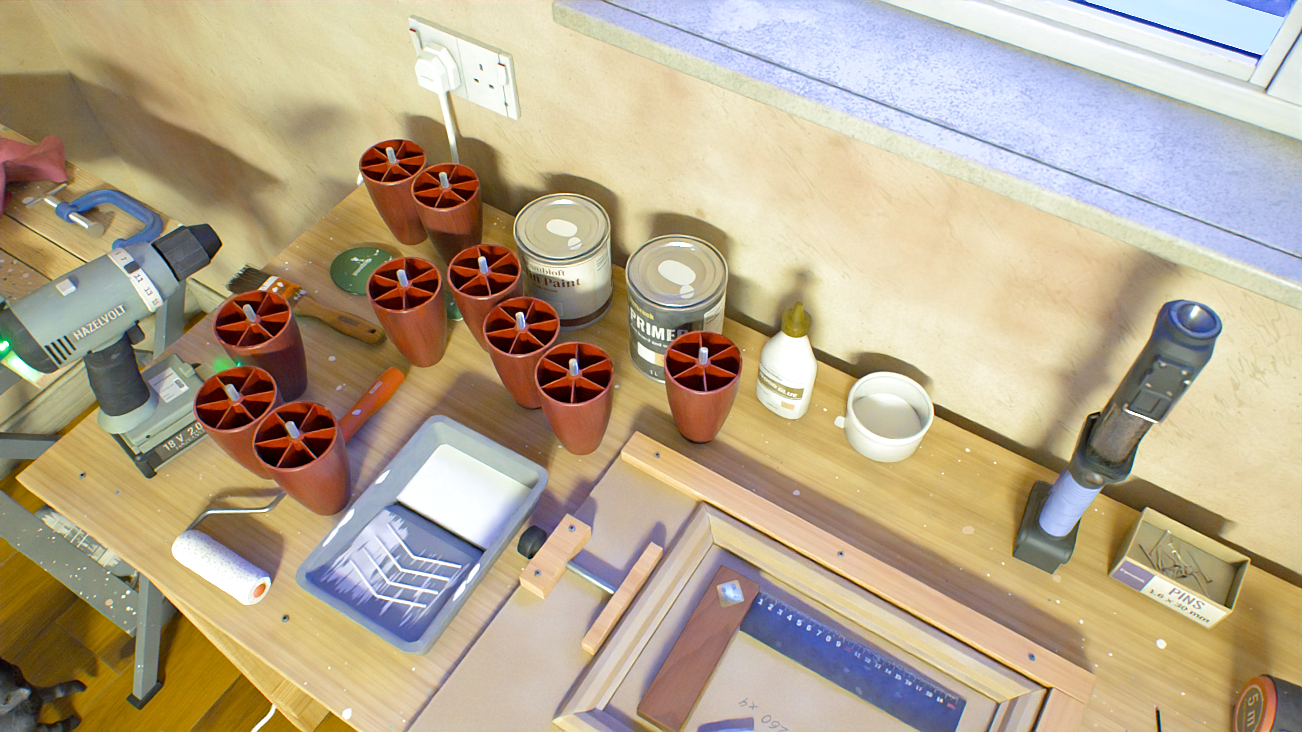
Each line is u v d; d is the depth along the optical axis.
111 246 1.332
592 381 0.977
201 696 1.743
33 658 1.785
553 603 0.923
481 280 1.035
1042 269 0.881
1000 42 0.898
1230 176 0.788
